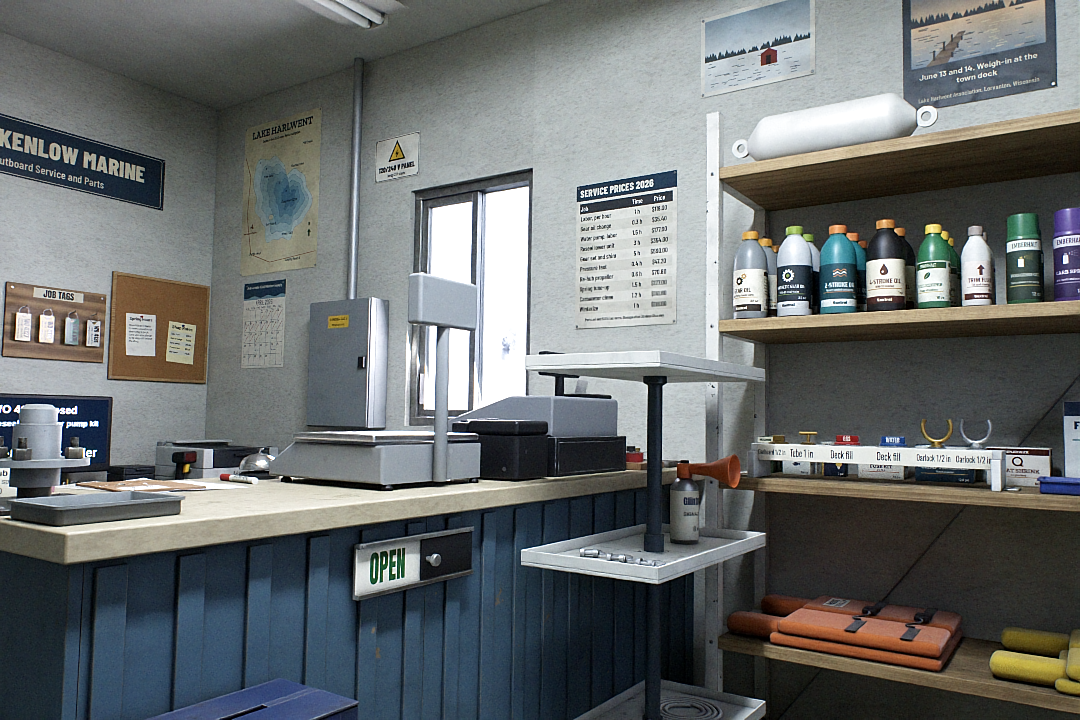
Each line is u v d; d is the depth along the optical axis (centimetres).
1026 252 175.7
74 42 337.0
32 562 103.1
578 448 205.0
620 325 273.5
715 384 210.1
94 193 357.6
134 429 370.5
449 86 323.6
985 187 215.1
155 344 378.4
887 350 226.2
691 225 261.6
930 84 223.9
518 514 173.1
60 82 347.1
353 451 157.1
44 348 338.1
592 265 281.0
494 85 310.8
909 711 217.5
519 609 172.7
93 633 99.6
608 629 205.4
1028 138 179.5
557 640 186.0
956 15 221.3
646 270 269.3
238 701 111.5
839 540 230.2
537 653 179.2
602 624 203.0
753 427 246.1
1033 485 190.9
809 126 202.6
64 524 99.9
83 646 99.2
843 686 227.2
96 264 357.9
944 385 217.6
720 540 195.7
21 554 100.9
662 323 264.8
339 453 159.2
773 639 198.8
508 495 166.6
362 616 135.8
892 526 222.7
